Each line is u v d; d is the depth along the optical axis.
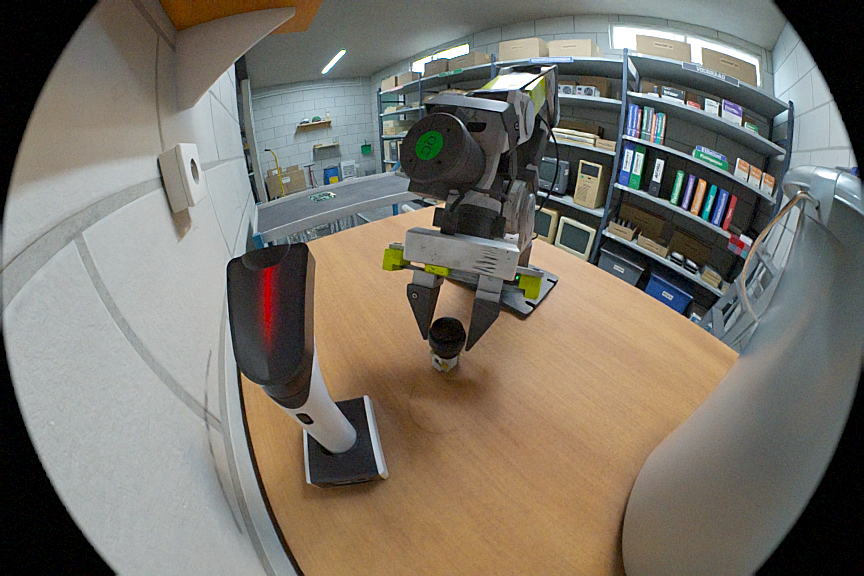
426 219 0.638
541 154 0.317
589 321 0.313
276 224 0.699
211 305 0.256
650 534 0.057
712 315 0.800
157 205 0.145
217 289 0.300
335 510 0.132
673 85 0.888
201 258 0.261
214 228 0.359
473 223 0.220
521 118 0.188
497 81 0.247
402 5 1.331
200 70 0.163
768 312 0.050
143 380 0.074
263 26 0.184
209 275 0.280
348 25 1.599
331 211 0.703
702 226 1.165
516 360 0.268
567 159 2.021
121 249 0.080
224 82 0.534
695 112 0.678
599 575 0.061
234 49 0.180
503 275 0.184
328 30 1.611
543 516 0.124
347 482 0.149
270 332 0.105
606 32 1.047
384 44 2.346
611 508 0.112
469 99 0.180
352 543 0.109
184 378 0.128
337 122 4.331
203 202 0.311
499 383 0.244
